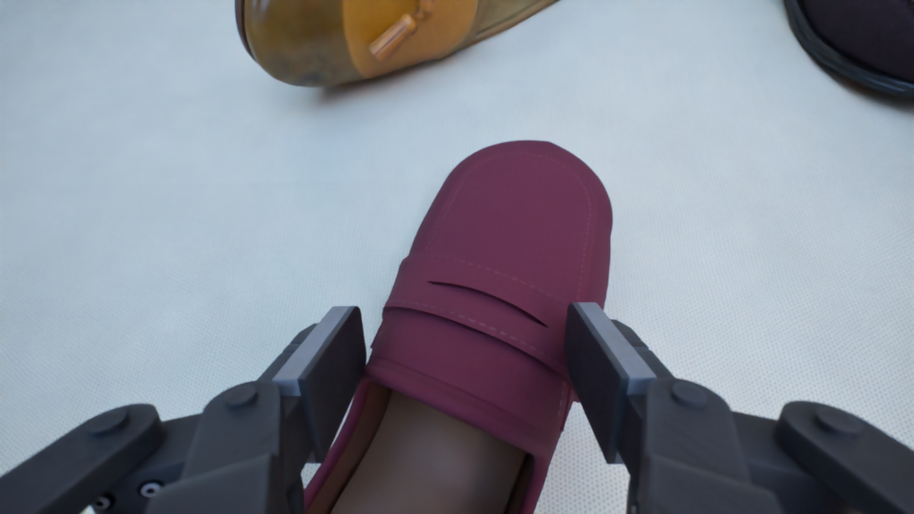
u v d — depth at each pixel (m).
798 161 0.198
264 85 0.250
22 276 0.198
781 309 0.166
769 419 0.061
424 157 0.215
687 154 0.204
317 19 0.184
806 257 0.175
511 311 0.111
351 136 0.226
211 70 0.260
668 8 0.258
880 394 0.149
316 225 0.200
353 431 0.116
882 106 0.210
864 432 0.052
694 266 0.177
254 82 0.252
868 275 0.170
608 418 0.074
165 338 0.178
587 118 0.220
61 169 0.229
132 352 0.176
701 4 0.257
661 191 0.195
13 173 0.231
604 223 0.161
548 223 0.144
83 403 0.168
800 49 0.233
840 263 0.173
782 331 0.162
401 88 0.241
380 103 0.236
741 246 0.180
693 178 0.198
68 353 0.178
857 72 0.207
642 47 0.243
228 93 0.249
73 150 0.236
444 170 0.210
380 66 0.223
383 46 0.200
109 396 0.168
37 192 0.223
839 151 0.199
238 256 0.195
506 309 0.111
